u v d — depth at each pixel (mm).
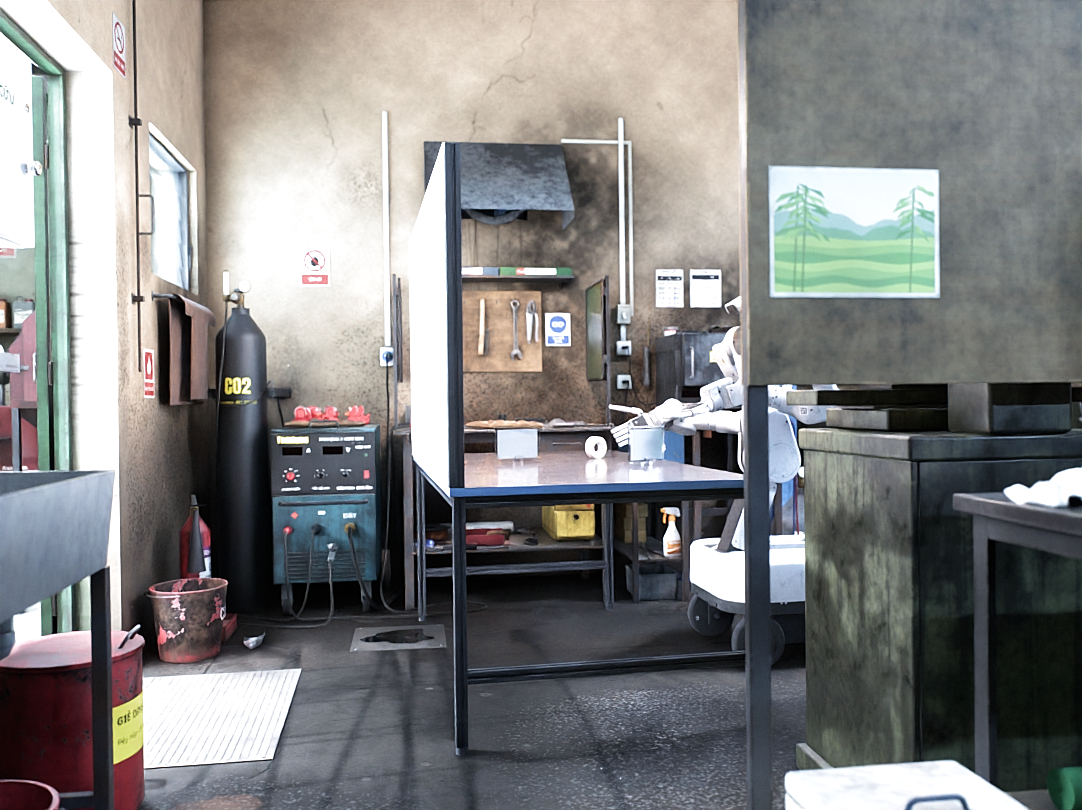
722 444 4982
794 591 3129
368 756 2408
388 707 2793
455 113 4773
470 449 4796
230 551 4054
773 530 4496
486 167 4653
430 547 4109
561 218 4852
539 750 2435
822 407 3132
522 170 4665
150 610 3551
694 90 4945
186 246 4381
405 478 4069
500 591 4469
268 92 4644
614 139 4888
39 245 3130
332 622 3881
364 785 2226
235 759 2388
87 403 3175
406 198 4742
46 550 1493
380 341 4729
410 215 4745
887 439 1858
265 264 4649
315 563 3970
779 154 1618
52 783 1898
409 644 3507
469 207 4428
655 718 2668
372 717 2706
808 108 1624
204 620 3320
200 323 3983
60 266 3138
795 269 1622
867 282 1641
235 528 4050
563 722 2644
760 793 1631
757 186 1613
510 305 4807
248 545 4064
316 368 4687
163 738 2547
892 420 1975
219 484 4085
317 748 2468
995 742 1640
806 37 1623
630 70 4897
